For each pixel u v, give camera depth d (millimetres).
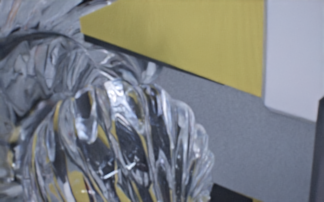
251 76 86
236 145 513
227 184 543
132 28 100
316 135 58
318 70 75
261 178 555
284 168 557
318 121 57
